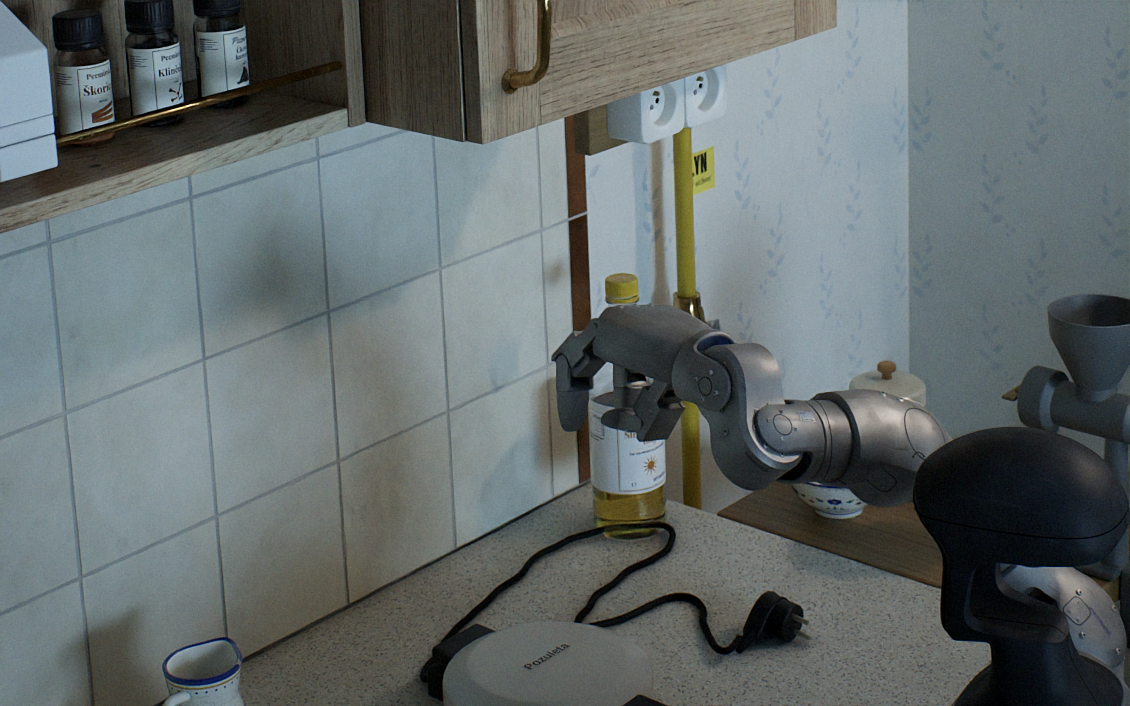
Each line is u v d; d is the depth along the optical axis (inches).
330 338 83.28
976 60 109.77
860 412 62.93
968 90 110.42
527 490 93.04
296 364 82.05
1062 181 107.81
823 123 107.38
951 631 58.45
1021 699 57.92
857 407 63.02
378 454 85.94
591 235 94.89
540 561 88.72
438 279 87.36
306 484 83.16
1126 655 110.59
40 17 71.10
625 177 96.19
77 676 75.93
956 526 56.90
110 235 74.78
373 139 83.77
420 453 87.76
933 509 57.28
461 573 87.96
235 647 72.94
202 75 71.85
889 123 111.91
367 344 84.76
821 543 89.32
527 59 70.14
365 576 86.18
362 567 85.99
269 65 73.88
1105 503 56.42
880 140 111.46
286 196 80.67
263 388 80.94
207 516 79.59
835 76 107.69
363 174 83.54
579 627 77.23
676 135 95.54
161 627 78.55
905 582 85.76
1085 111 106.21
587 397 66.41
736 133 102.03
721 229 102.03
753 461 60.65
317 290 82.41
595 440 89.70
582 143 79.73
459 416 89.24
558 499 94.36
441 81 69.65
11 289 71.97
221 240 78.55
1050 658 57.93
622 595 85.61
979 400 113.59
